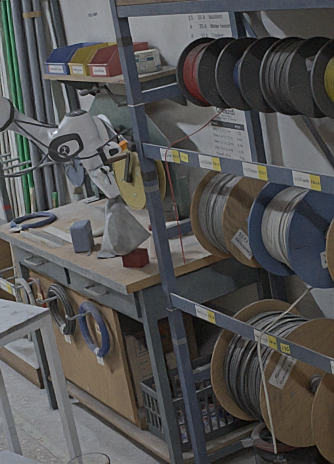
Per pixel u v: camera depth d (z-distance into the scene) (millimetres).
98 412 3982
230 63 2842
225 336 3171
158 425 3637
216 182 3059
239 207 2963
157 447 3602
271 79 2621
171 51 3716
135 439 3725
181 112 3782
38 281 4199
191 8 2629
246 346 3085
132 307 3345
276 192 2855
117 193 3184
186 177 3891
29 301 4311
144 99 3083
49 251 3742
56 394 3201
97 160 3186
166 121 3901
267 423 2967
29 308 3164
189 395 3328
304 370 3006
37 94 4515
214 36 3430
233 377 3128
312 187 2400
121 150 3219
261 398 2941
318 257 2740
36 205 4761
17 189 4958
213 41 2923
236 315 3180
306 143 3163
